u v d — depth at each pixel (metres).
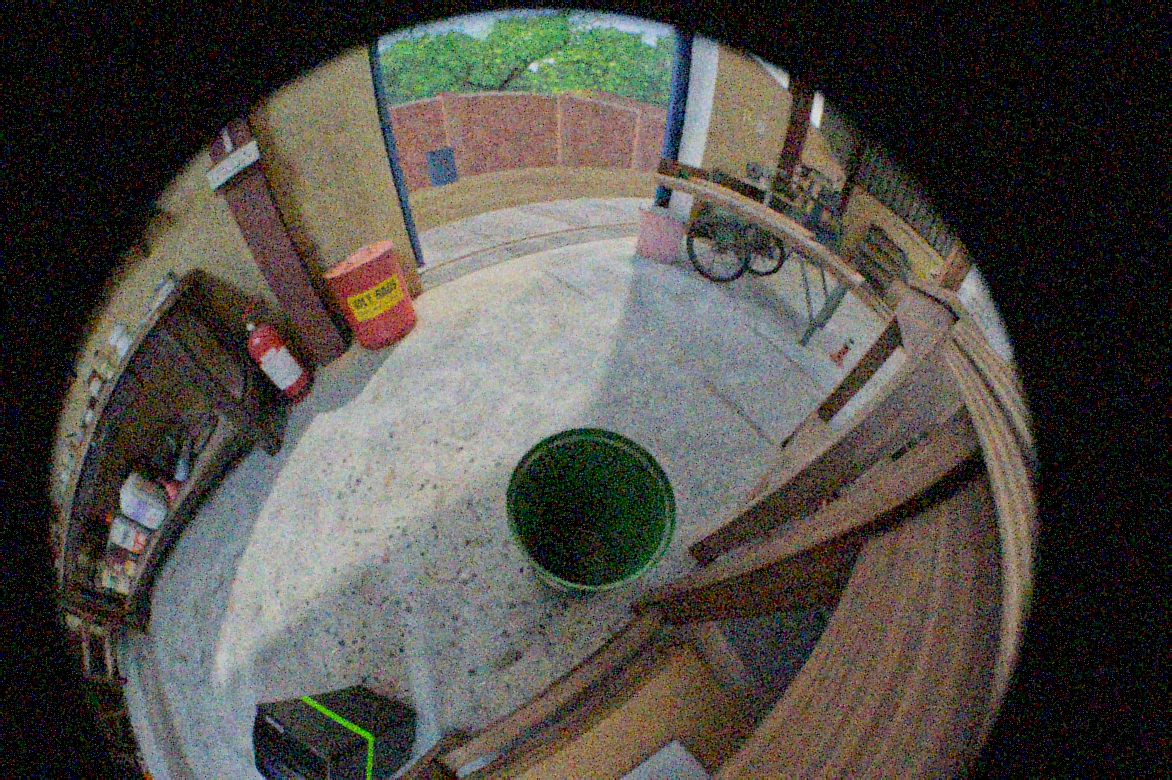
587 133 3.439
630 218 1.828
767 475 0.586
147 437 0.503
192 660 0.546
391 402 0.934
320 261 0.750
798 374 1.023
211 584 0.679
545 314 1.102
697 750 0.347
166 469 0.580
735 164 1.019
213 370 0.693
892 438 0.172
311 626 0.656
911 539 0.070
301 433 0.910
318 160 0.330
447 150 2.615
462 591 0.702
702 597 0.356
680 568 0.714
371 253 0.712
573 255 1.373
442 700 0.603
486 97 1.825
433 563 0.728
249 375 0.818
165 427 0.591
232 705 0.518
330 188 0.487
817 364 1.079
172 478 0.624
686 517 0.764
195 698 0.482
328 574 0.713
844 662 0.071
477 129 2.637
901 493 0.085
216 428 0.691
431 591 0.702
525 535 0.549
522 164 3.951
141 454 0.499
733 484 0.800
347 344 1.088
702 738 0.354
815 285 1.712
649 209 1.118
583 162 4.362
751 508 0.461
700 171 0.987
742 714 0.405
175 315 0.263
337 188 0.508
